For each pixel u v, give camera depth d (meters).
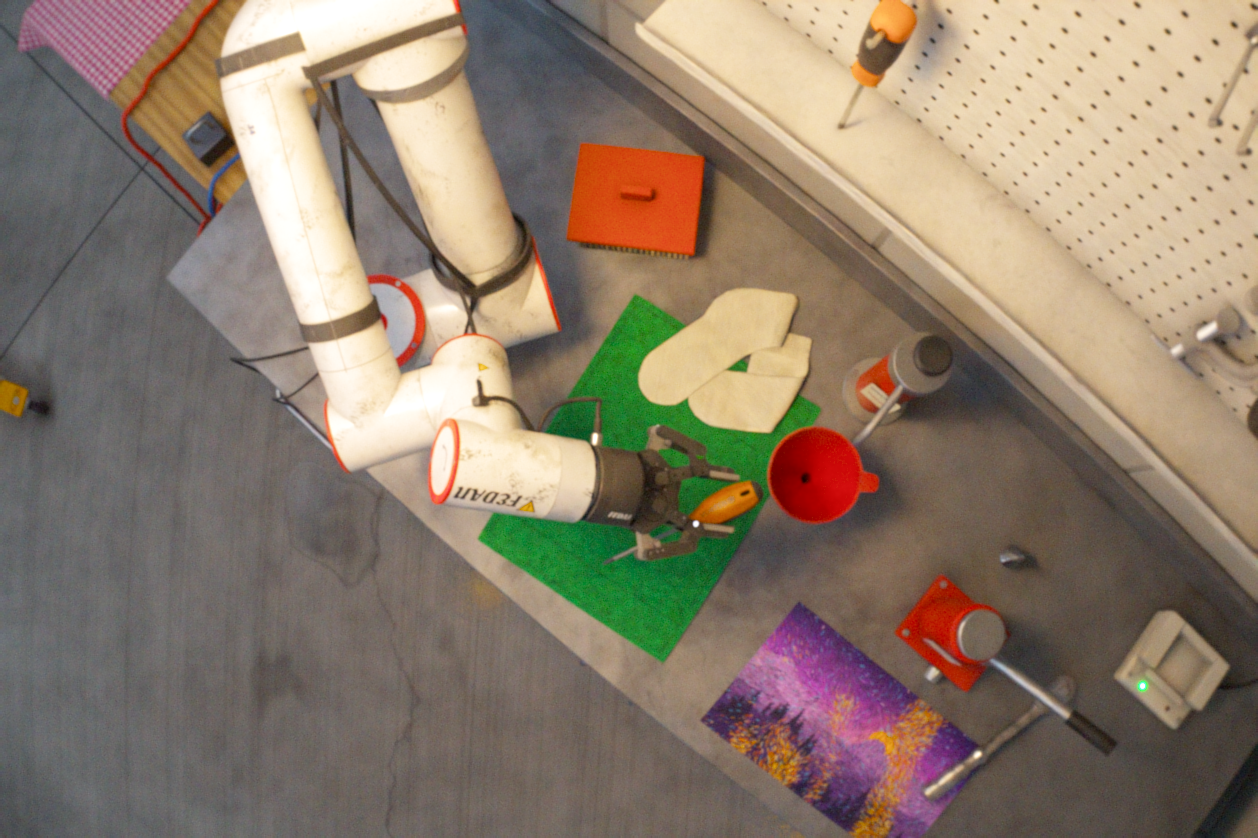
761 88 0.876
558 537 1.310
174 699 2.166
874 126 0.871
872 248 1.255
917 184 0.864
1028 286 0.852
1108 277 0.836
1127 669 1.253
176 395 2.255
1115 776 1.261
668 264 1.357
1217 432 0.833
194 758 2.148
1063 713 1.136
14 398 2.151
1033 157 0.774
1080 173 0.739
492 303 1.120
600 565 1.305
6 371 2.269
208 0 1.529
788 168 1.249
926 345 1.047
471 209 1.026
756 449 1.321
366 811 2.133
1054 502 1.312
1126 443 1.153
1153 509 1.209
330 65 0.828
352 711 2.162
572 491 0.938
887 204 0.862
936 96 0.809
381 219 1.369
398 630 2.185
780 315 1.334
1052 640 1.288
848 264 1.318
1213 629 1.284
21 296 2.293
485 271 1.096
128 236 2.307
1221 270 0.685
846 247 1.272
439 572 2.200
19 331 2.282
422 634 2.184
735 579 1.305
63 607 2.193
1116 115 0.642
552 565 1.306
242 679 2.172
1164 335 0.835
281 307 1.356
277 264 1.364
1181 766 1.260
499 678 2.170
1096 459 1.219
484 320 1.142
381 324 0.969
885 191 0.863
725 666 1.291
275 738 2.155
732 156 1.288
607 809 2.131
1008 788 1.263
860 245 1.255
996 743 1.249
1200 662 1.250
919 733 1.274
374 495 2.222
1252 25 0.463
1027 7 0.618
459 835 2.125
